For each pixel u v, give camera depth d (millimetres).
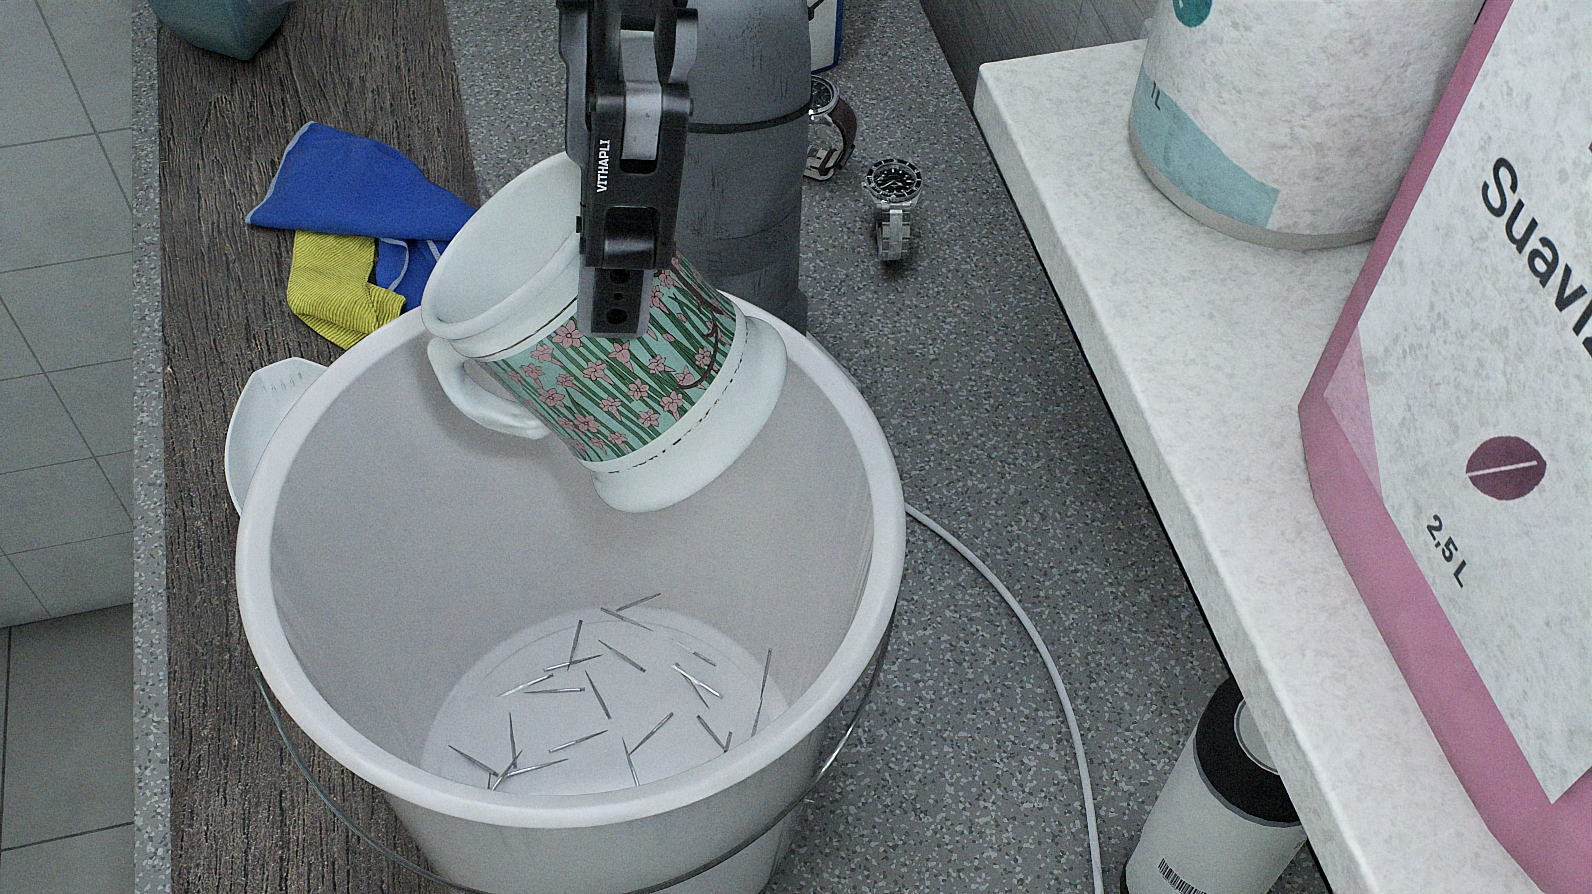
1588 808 303
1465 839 340
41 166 1407
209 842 842
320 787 632
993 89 481
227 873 832
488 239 546
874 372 1042
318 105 1183
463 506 814
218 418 1009
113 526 1839
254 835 845
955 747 883
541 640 913
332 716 600
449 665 880
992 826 856
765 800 685
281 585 653
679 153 415
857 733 887
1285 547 384
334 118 1175
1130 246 442
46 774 1833
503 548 858
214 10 1148
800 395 723
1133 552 962
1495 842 340
